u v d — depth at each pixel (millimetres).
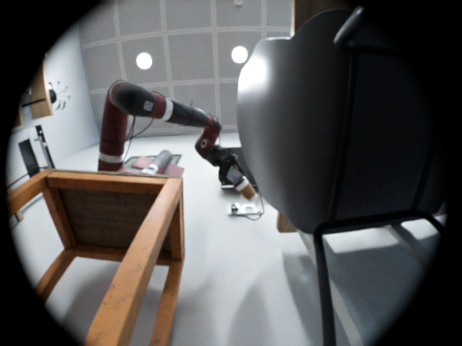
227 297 578
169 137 2593
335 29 264
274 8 2042
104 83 2358
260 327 491
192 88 2441
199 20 2090
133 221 587
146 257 277
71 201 550
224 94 2486
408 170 356
